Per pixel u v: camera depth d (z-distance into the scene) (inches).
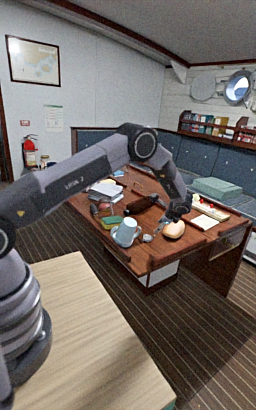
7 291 17.07
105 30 95.20
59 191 17.07
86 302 27.66
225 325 58.68
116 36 99.81
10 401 11.49
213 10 63.93
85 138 112.06
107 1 69.94
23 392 18.87
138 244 38.30
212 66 105.07
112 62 108.34
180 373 47.26
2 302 16.65
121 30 87.57
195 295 67.19
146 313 60.05
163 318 59.08
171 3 64.48
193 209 53.16
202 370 48.15
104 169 18.59
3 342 17.58
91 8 76.77
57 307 26.67
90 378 20.21
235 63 96.43
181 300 65.03
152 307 61.98
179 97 123.31
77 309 26.64
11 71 86.45
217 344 53.76
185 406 42.13
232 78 97.32
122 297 64.27
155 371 21.17
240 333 56.91
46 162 68.19
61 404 18.34
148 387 19.93
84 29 95.95
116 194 52.16
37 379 19.81
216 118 101.78
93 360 21.62
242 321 60.22
